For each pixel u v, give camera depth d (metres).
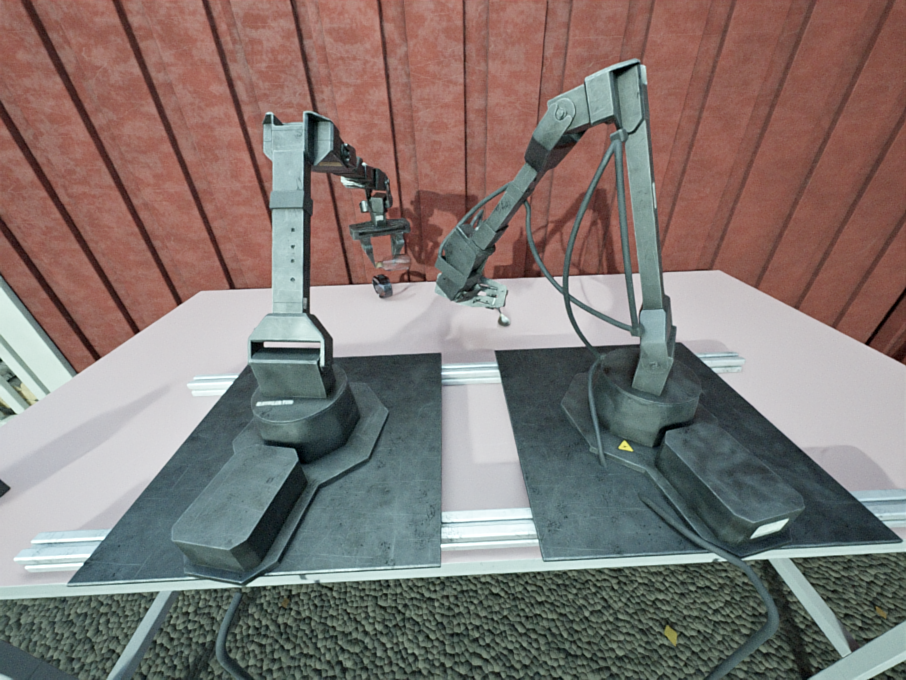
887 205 1.074
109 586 0.377
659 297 0.397
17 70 0.814
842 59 0.872
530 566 0.387
